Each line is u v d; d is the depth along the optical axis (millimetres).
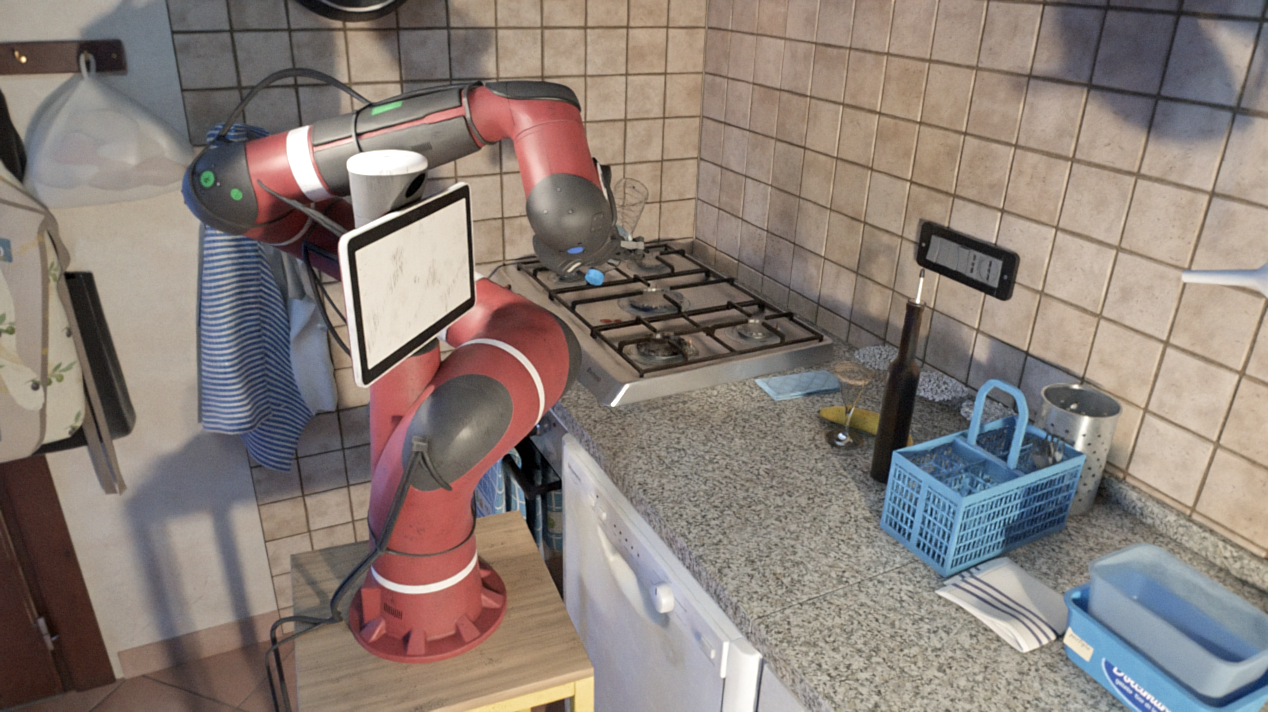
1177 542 1154
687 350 1613
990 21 1310
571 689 1065
